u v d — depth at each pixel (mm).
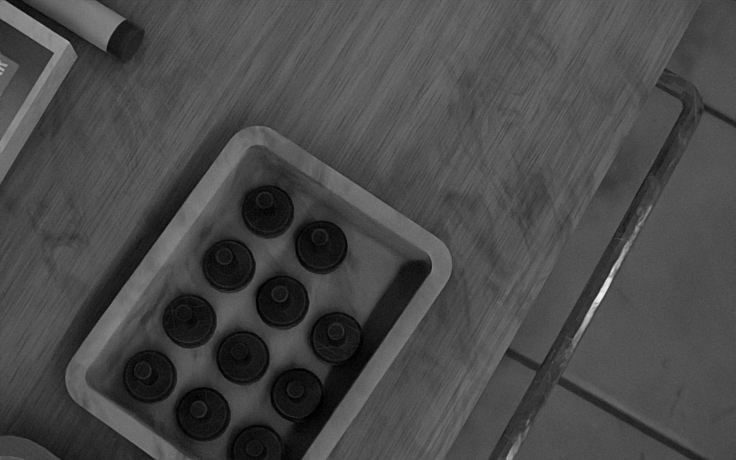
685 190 1554
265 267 612
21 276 614
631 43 638
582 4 642
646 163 1560
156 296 600
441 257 585
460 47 637
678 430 1496
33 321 610
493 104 631
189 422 589
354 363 603
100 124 629
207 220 603
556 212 620
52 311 611
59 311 611
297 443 595
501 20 640
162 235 587
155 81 634
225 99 632
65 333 608
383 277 611
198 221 593
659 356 1513
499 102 632
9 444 563
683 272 1534
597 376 1509
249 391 600
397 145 627
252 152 602
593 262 1536
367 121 630
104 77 634
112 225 619
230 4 642
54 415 601
